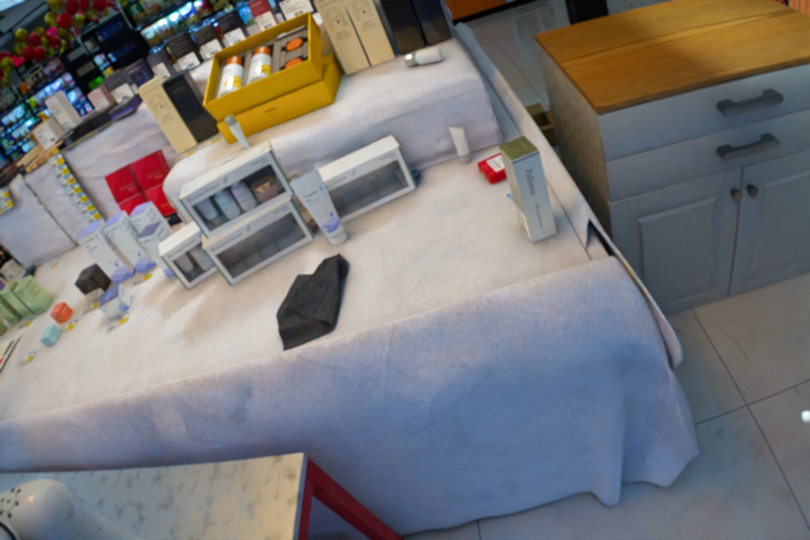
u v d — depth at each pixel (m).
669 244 1.269
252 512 0.707
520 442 0.928
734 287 1.380
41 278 1.574
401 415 0.829
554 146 2.390
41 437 0.926
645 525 1.041
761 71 0.935
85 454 0.923
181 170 1.201
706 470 1.074
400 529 1.190
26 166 1.450
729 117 1.016
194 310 1.033
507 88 1.240
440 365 0.771
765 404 1.123
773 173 1.108
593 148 1.187
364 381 0.791
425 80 1.044
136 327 1.070
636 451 1.045
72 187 1.466
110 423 0.882
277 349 0.847
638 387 0.884
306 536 0.693
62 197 1.518
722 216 1.204
